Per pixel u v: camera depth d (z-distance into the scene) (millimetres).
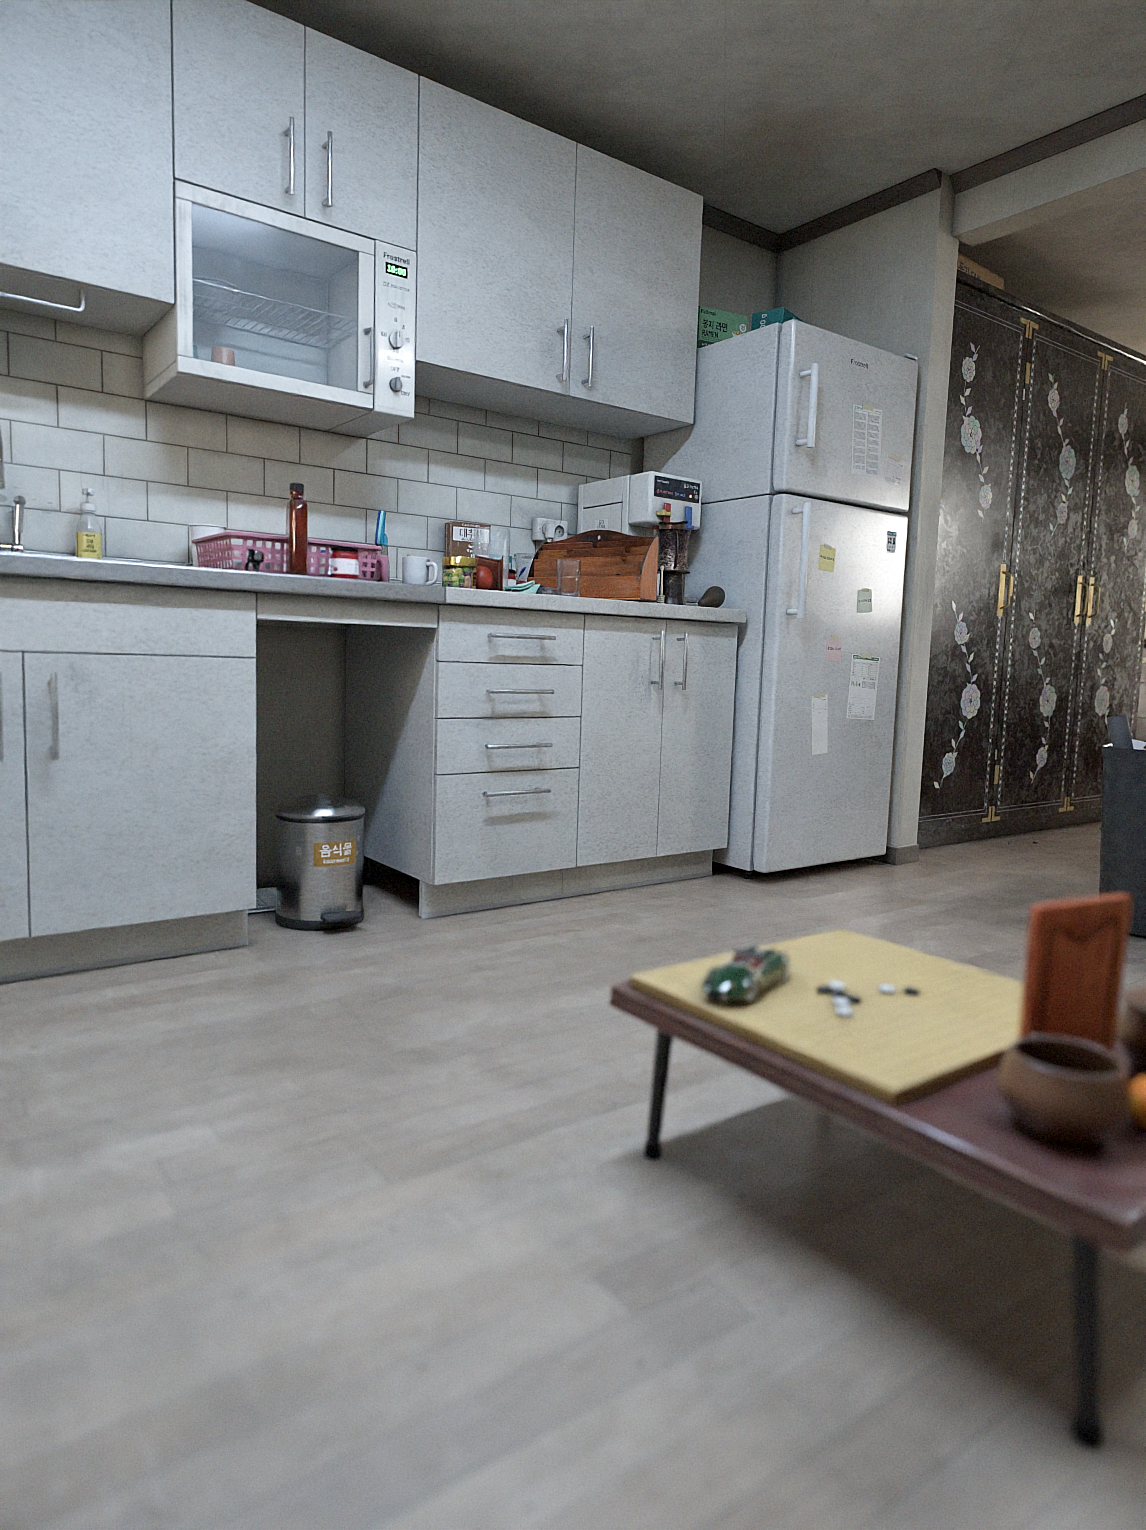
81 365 2378
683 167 3214
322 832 2373
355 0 2446
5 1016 1794
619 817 2818
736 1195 1270
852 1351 990
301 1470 826
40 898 1940
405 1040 1739
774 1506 806
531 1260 1120
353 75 2389
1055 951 1023
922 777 3610
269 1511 787
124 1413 882
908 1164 1364
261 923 2445
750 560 3020
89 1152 1327
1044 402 3846
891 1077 1024
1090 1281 873
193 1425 870
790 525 2931
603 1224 1196
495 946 2315
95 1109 1448
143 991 1943
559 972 2140
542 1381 935
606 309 2907
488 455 3074
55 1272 1074
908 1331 1023
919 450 3288
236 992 1953
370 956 2209
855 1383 946
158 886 2072
